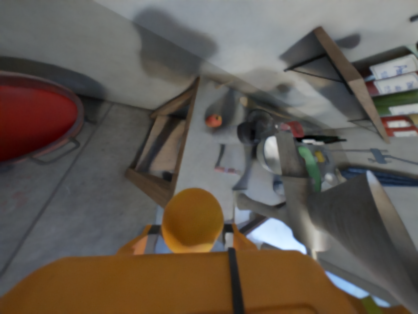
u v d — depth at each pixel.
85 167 0.777
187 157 0.404
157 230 0.133
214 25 0.371
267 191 0.558
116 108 0.997
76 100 0.499
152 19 0.363
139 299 0.074
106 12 0.350
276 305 0.076
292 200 0.325
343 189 0.266
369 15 0.327
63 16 0.367
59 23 0.388
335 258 1.114
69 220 0.669
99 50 0.486
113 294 0.076
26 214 0.605
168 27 0.384
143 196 0.885
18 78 0.436
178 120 1.067
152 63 0.544
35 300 0.071
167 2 0.320
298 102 0.853
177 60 0.519
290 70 0.525
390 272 0.172
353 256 0.219
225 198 0.426
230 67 0.545
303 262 0.102
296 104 0.886
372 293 0.934
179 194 0.156
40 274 0.082
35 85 0.499
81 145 0.804
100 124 0.901
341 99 0.782
